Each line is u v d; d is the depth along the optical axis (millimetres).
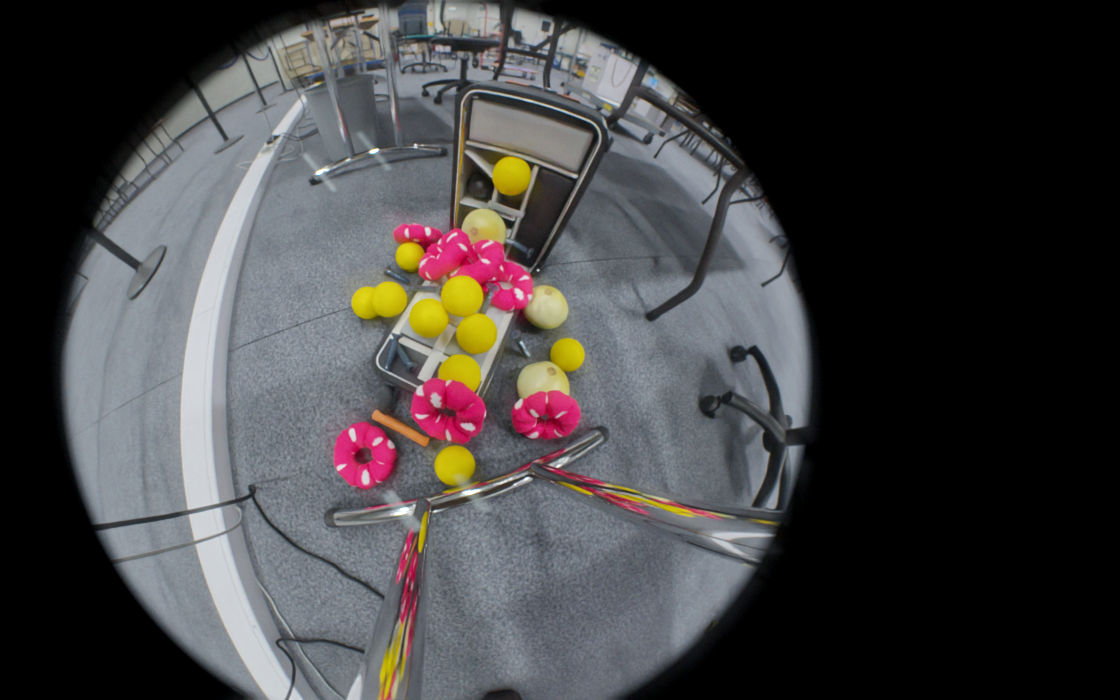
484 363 362
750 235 732
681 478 330
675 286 480
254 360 417
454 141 258
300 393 396
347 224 528
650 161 819
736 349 391
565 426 303
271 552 306
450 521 333
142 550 256
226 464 344
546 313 372
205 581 266
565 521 326
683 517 70
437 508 281
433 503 283
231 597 232
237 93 4019
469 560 312
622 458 353
